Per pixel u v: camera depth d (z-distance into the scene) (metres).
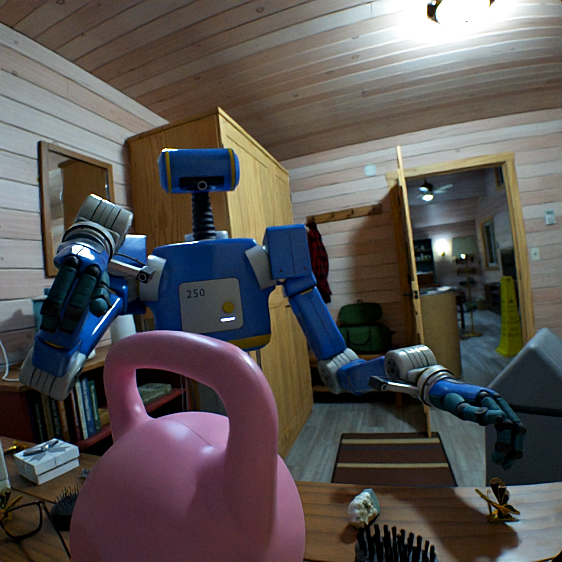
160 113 2.300
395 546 0.314
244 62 1.855
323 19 1.564
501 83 2.254
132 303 0.934
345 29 1.649
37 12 1.243
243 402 0.222
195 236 0.937
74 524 0.246
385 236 3.203
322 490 0.481
